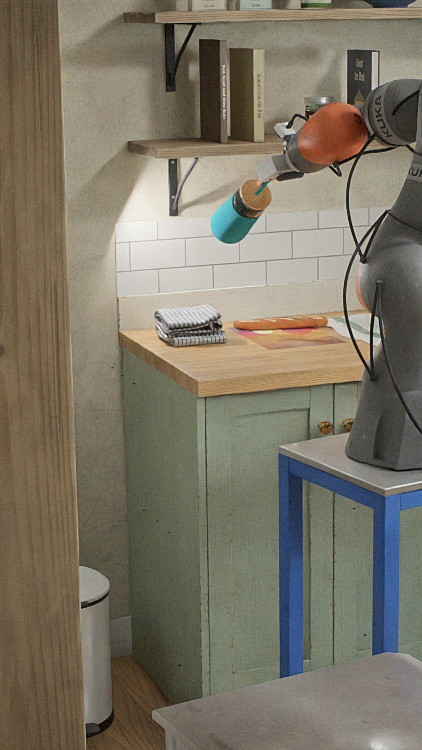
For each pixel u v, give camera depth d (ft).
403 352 10.491
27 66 3.837
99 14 12.945
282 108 13.674
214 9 12.716
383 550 10.247
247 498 12.240
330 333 13.295
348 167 14.009
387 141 11.045
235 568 12.333
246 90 12.965
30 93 3.854
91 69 13.019
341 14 12.795
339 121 11.277
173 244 13.570
